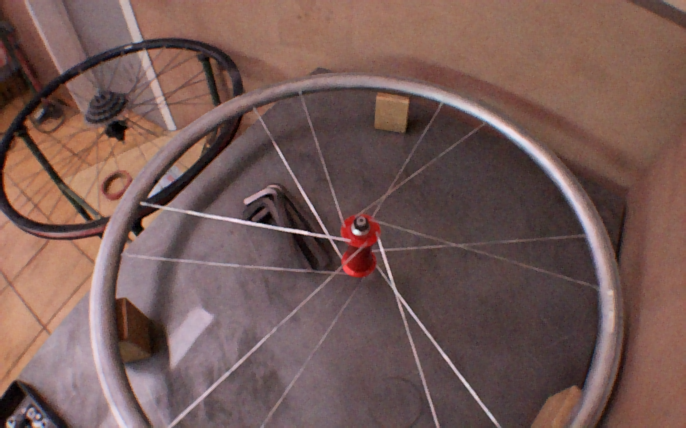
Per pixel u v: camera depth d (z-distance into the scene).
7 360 1.222
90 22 1.573
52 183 1.739
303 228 0.539
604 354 0.378
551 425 0.359
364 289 0.521
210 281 0.520
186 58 1.099
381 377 0.455
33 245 1.530
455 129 0.698
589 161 0.661
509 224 0.584
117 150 1.867
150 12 1.022
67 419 0.398
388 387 0.449
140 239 0.554
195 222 0.574
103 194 0.938
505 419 0.425
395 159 0.652
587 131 0.623
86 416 0.404
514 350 0.474
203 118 0.565
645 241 0.491
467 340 0.483
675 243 0.398
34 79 1.853
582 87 0.574
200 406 0.426
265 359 0.464
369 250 0.451
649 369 0.333
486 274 0.536
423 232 0.573
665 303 0.364
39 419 0.387
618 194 0.670
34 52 1.850
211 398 0.433
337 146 0.666
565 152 0.678
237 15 0.863
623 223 0.616
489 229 0.579
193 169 0.711
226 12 0.874
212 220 0.576
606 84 0.546
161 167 0.517
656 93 0.505
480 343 0.480
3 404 0.379
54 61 1.730
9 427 0.376
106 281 0.414
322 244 0.546
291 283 0.523
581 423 0.336
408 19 0.659
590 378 0.368
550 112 0.640
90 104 0.760
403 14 0.657
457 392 0.445
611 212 0.603
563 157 0.688
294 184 0.618
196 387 0.439
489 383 0.451
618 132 0.589
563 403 0.372
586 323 0.493
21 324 1.315
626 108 0.552
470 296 0.517
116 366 0.361
